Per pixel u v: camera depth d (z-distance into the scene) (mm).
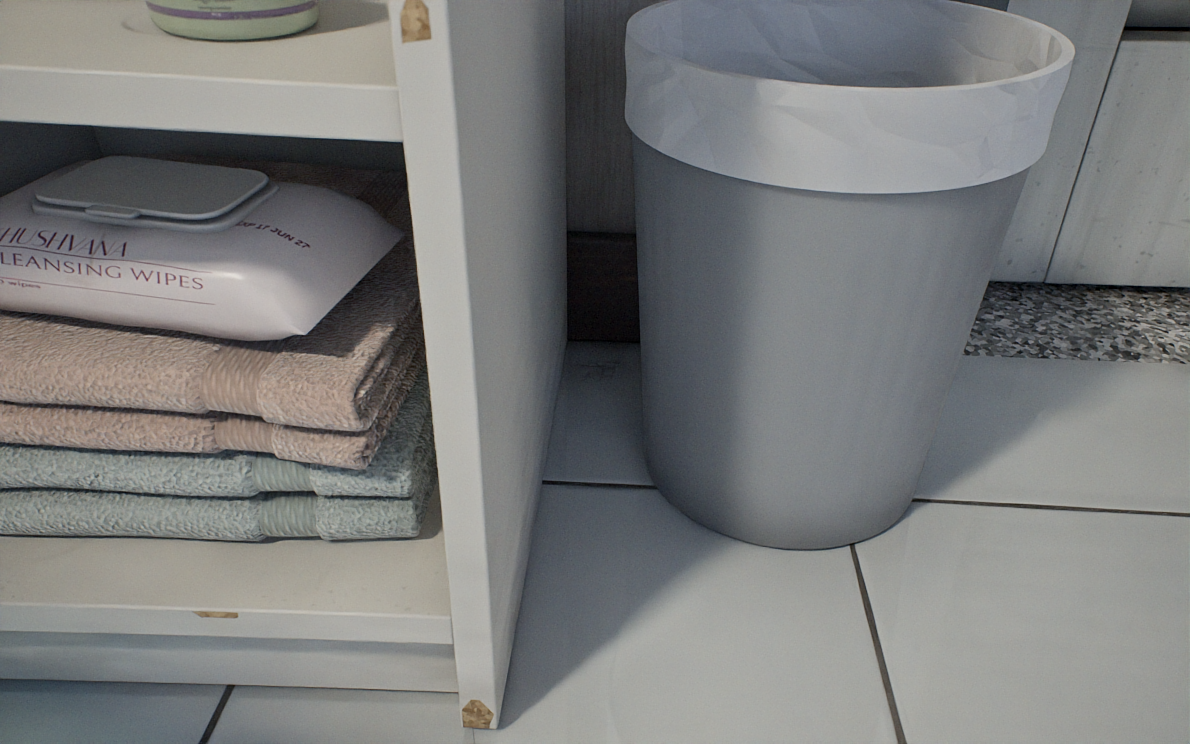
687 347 473
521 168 410
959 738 423
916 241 408
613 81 615
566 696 435
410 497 409
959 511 552
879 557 517
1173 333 728
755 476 491
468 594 372
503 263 369
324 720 422
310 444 374
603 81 615
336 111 275
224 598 388
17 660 428
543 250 510
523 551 478
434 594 391
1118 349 710
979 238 428
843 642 466
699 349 467
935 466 587
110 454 394
